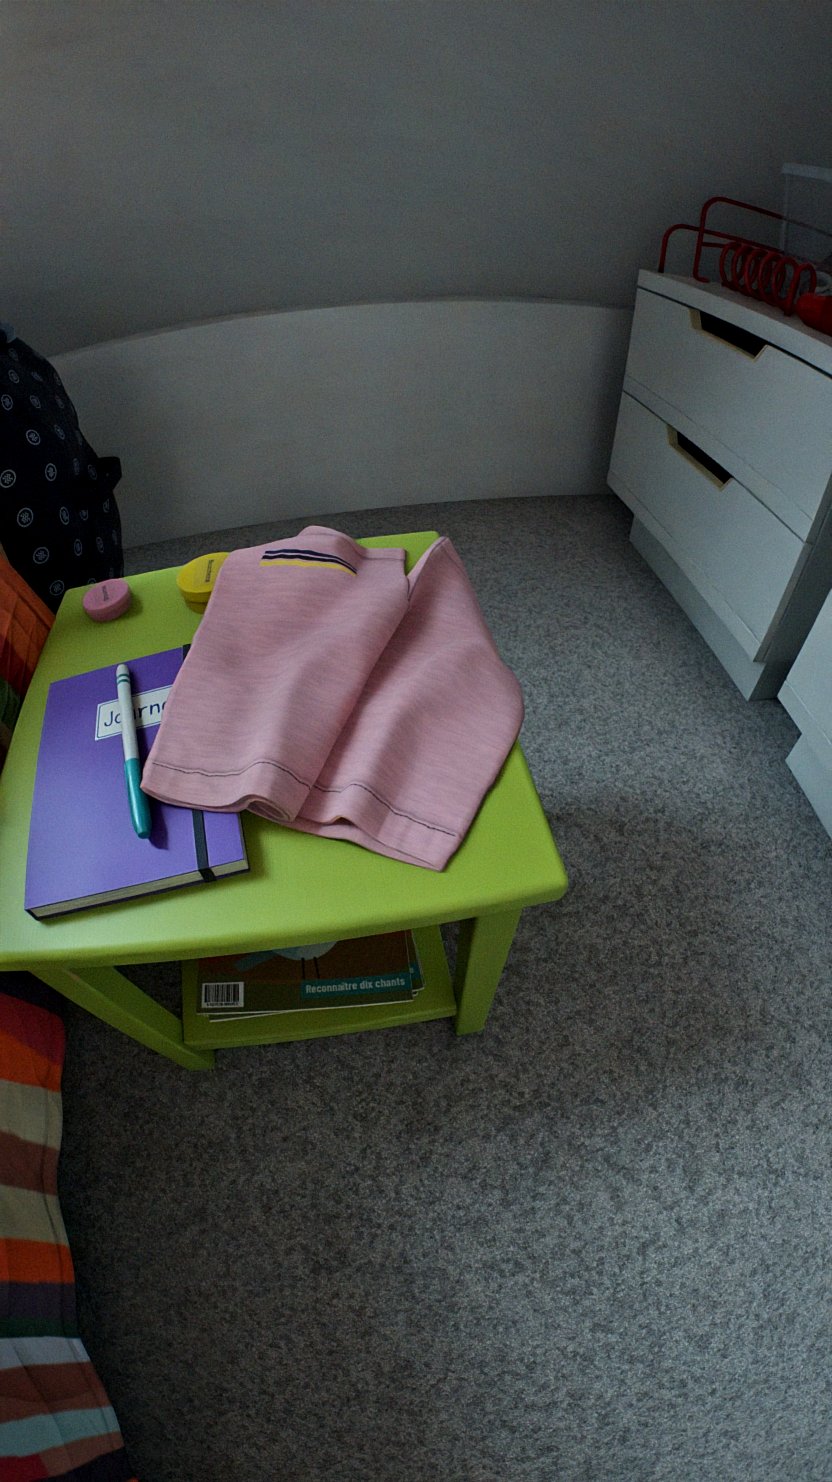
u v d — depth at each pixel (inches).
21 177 18.59
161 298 33.73
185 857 11.55
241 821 12.74
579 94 20.68
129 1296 14.92
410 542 20.00
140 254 28.78
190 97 17.74
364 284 37.41
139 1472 8.94
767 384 24.39
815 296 21.28
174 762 12.79
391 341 39.64
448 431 46.39
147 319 35.48
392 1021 20.41
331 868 12.12
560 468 50.84
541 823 12.87
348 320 37.72
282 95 19.26
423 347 40.45
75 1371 7.05
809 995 23.63
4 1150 9.47
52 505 23.41
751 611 30.50
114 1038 22.33
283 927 11.25
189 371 37.80
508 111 22.22
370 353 40.08
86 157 19.32
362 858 12.28
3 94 12.35
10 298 27.82
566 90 20.43
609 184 28.33
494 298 39.51
